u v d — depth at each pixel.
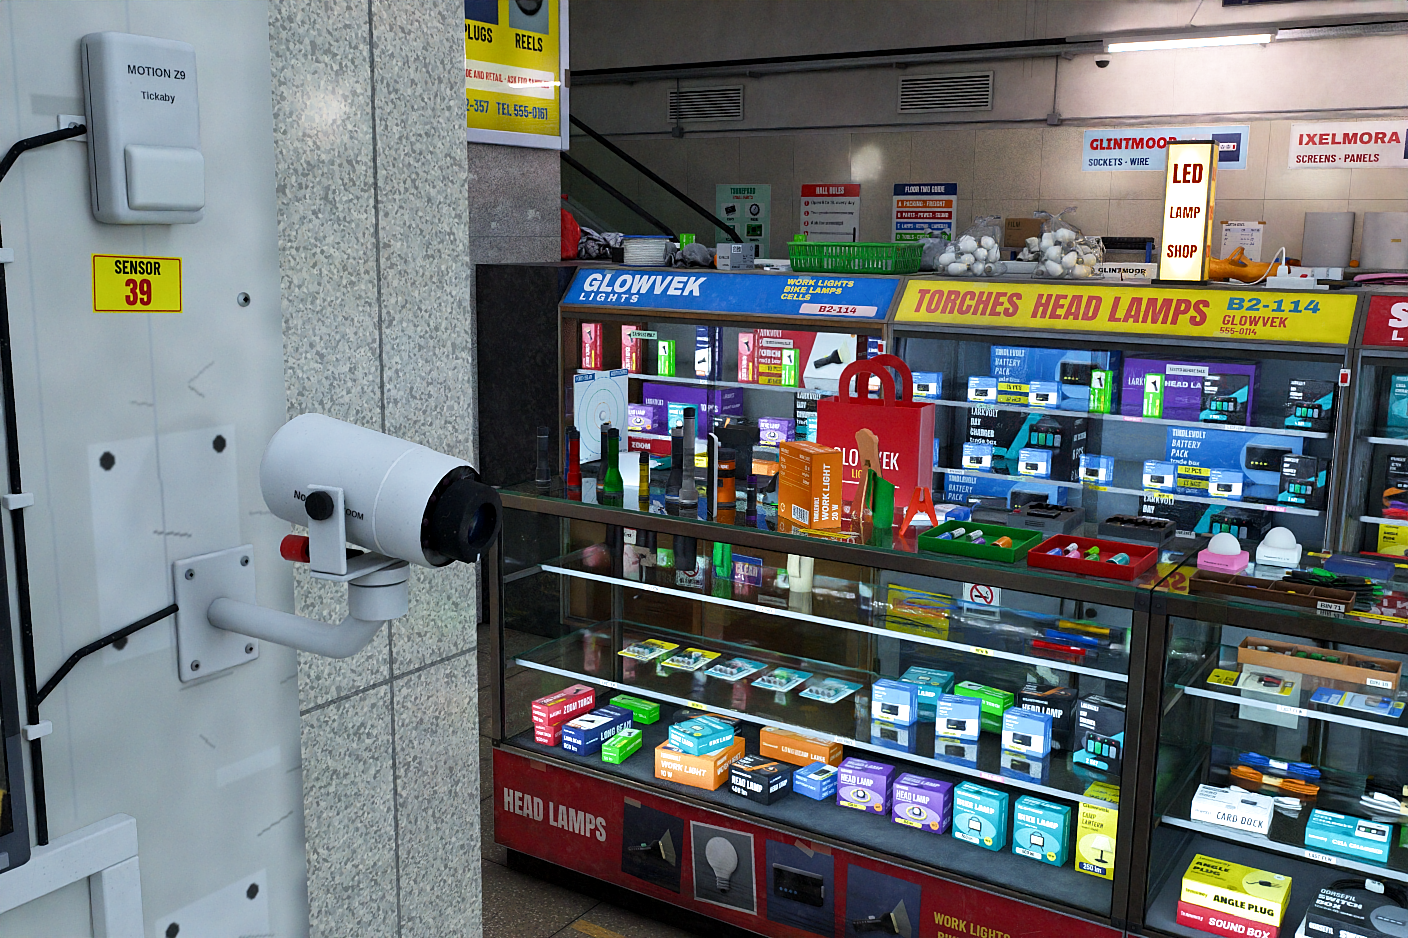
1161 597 2.236
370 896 1.034
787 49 12.368
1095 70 10.872
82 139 0.746
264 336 0.869
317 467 0.737
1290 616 2.128
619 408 3.364
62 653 0.773
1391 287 3.730
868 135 12.049
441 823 1.094
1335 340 3.405
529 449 4.942
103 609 0.792
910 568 2.486
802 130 12.405
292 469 0.742
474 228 4.934
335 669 0.977
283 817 0.927
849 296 4.194
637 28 13.237
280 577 0.902
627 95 13.419
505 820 3.171
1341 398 3.404
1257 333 3.511
